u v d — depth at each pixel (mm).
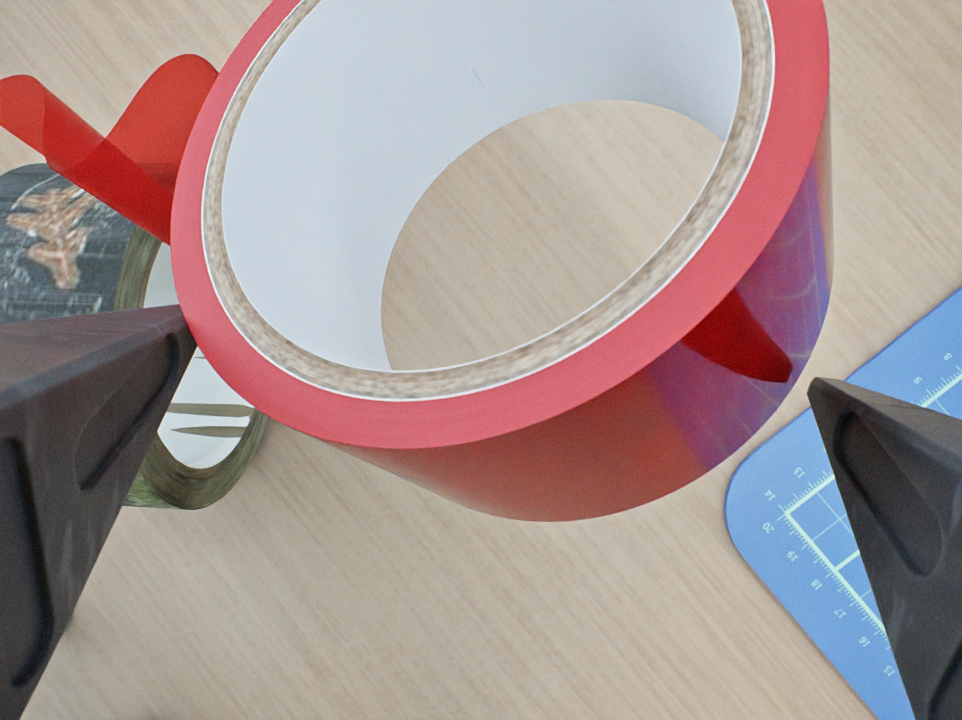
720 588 281
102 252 198
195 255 102
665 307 74
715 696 281
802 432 274
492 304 289
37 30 309
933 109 271
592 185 285
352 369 85
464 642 291
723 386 87
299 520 298
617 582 285
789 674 278
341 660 297
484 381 79
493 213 289
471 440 77
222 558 302
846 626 273
